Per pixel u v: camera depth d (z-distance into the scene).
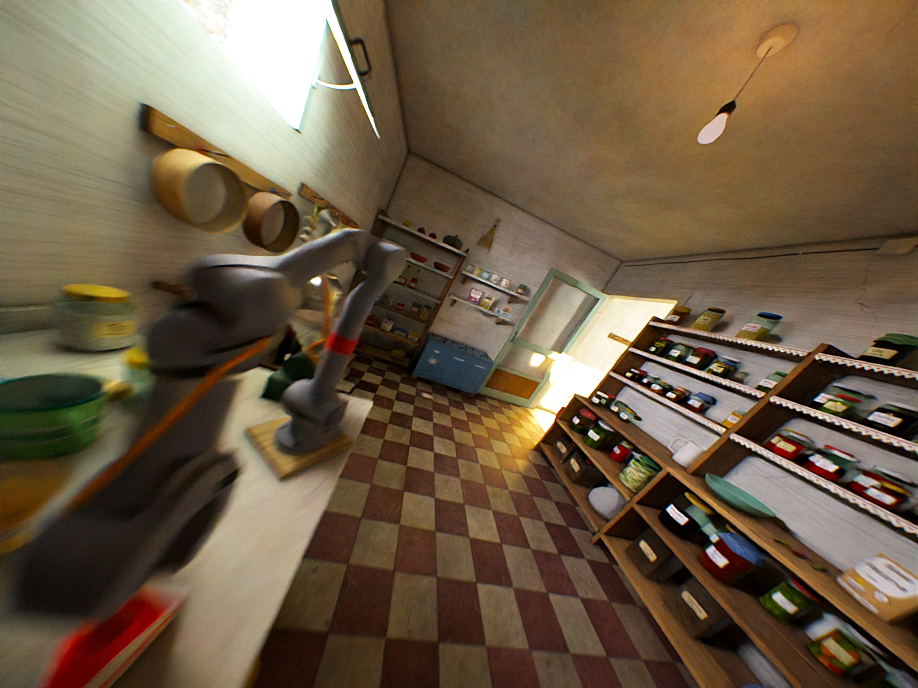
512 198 2.506
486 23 1.033
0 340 0.460
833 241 1.412
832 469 1.001
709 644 1.122
